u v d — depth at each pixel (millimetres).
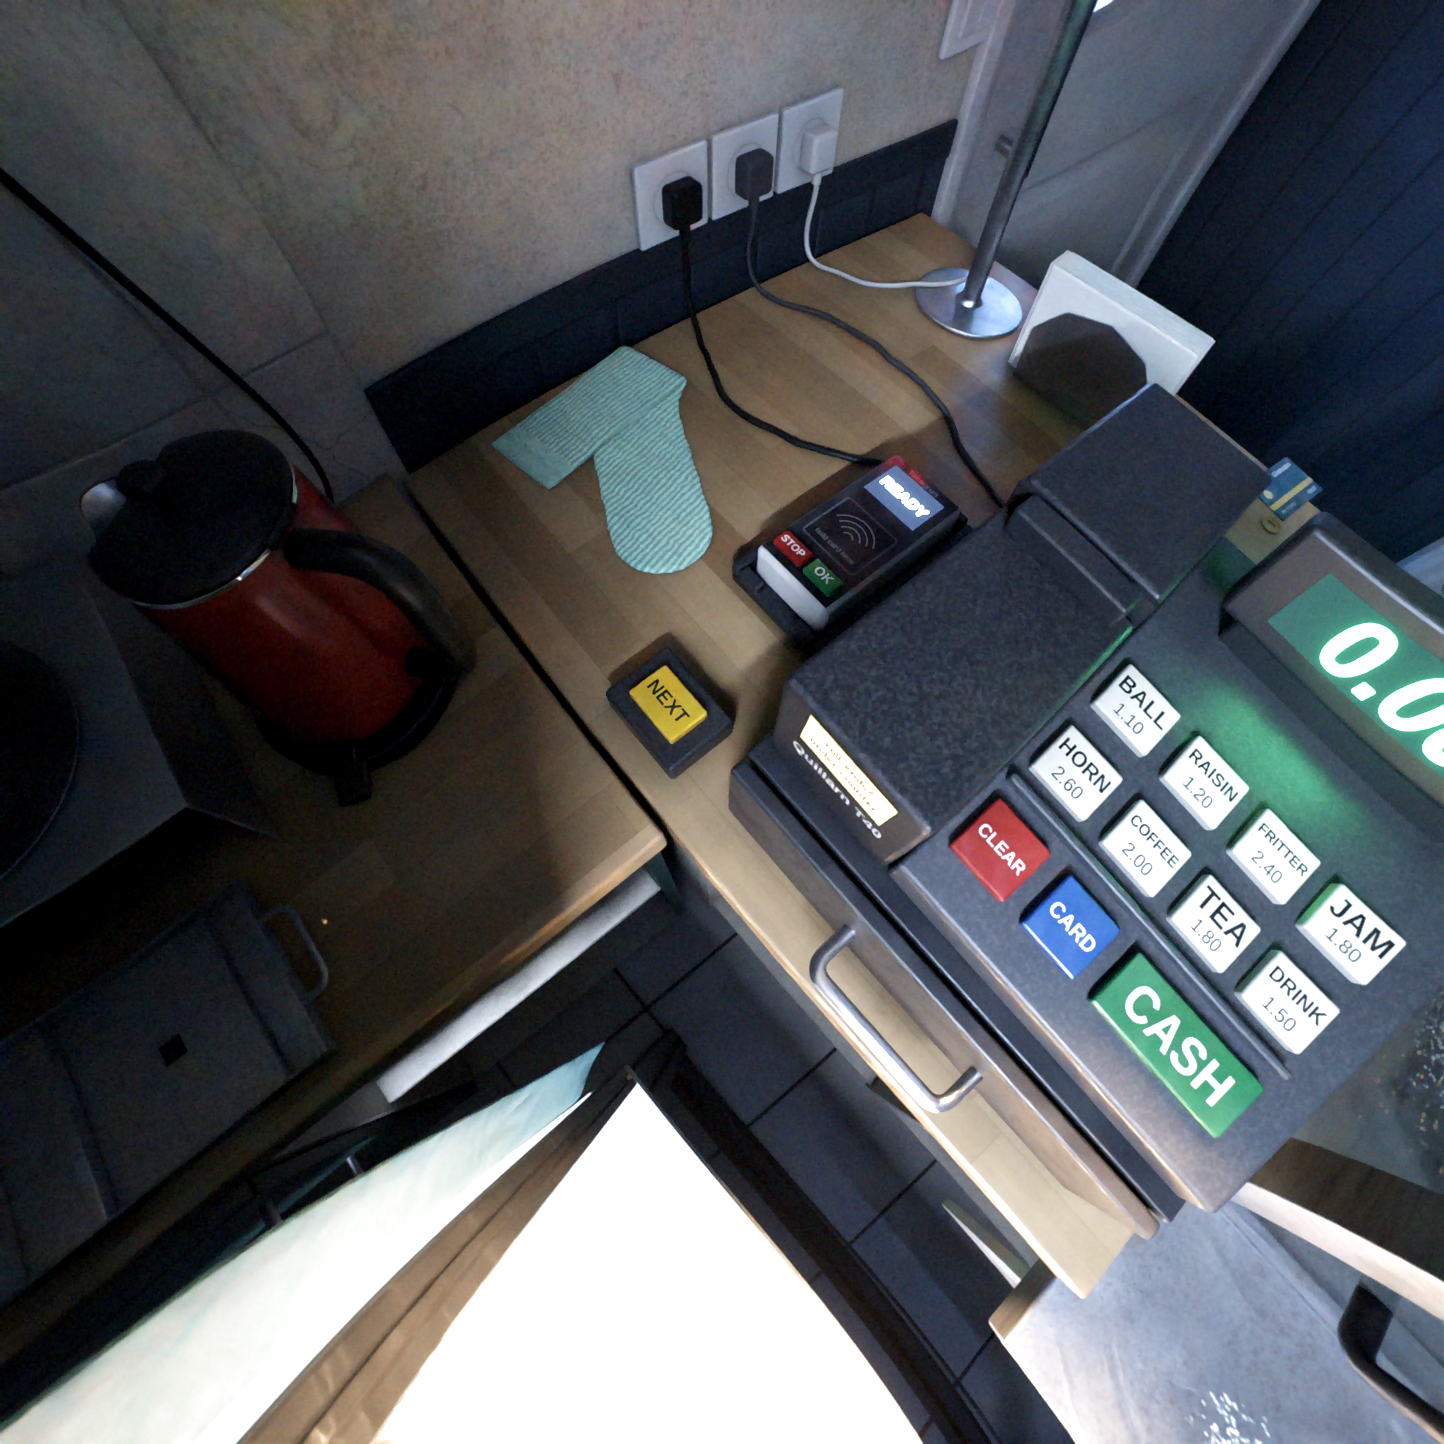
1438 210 1192
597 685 536
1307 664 335
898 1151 1206
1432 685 296
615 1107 456
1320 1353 419
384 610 437
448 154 436
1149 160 1157
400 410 567
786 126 592
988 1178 416
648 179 547
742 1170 999
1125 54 871
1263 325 1463
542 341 628
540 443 618
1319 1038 311
